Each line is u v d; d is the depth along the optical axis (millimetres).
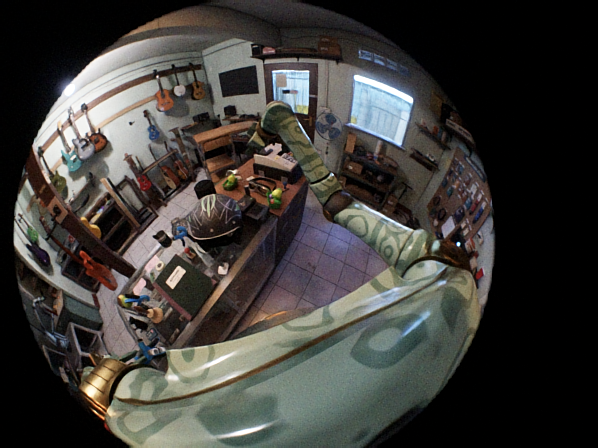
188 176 2656
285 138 315
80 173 1083
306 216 2023
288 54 1014
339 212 329
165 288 639
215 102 2445
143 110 1478
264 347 101
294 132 293
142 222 2207
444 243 98
